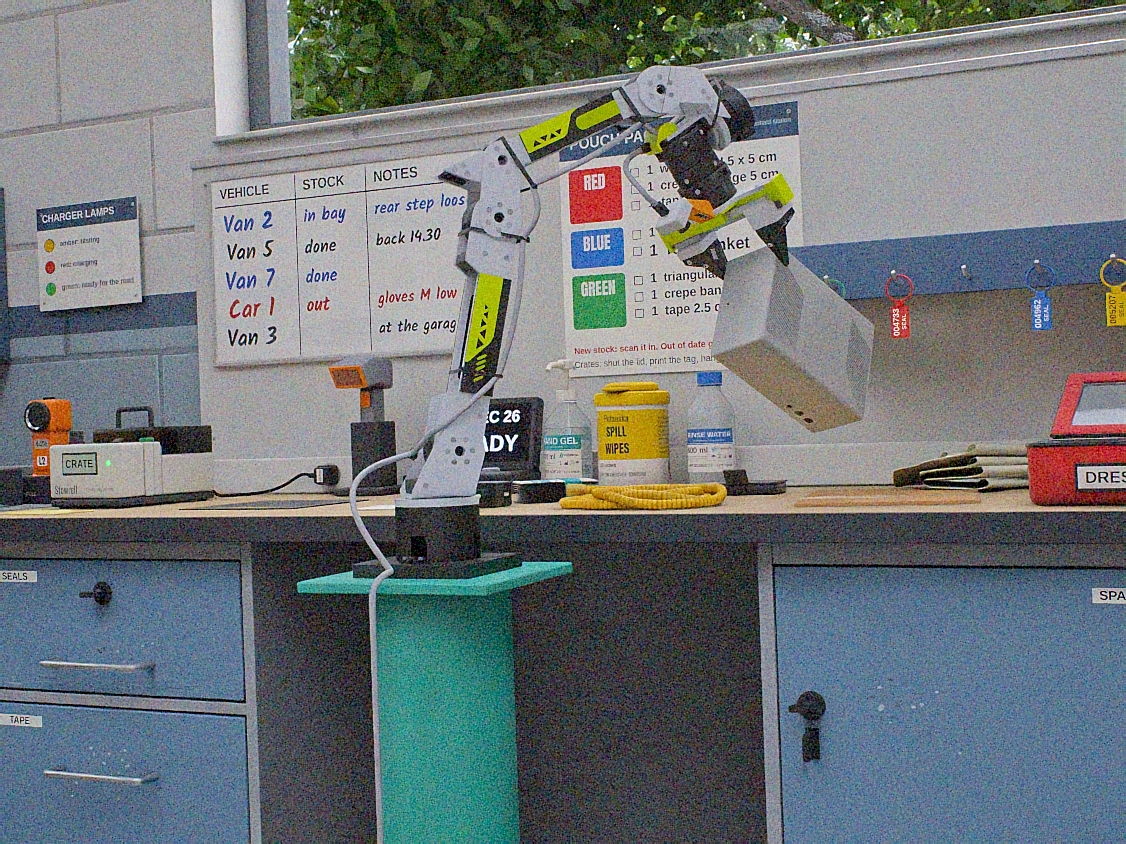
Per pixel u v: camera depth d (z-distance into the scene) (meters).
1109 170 2.107
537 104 2.520
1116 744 1.586
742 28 9.316
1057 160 2.136
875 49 2.261
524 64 8.217
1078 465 1.618
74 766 2.187
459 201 2.533
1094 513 1.549
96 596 2.127
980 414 2.187
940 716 1.663
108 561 2.155
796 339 1.784
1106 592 1.588
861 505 1.751
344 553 2.255
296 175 2.669
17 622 2.229
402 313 2.583
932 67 2.202
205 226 2.765
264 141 2.752
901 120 2.228
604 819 2.452
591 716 2.459
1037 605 1.618
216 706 2.080
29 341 2.997
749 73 2.363
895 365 2.237
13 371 3.016
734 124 1.781
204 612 2.085
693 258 1.850
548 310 2.475
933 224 2.211
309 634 2.167
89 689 2.173
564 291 2.458
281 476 2.655
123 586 2.144
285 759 2.106
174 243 2.842
